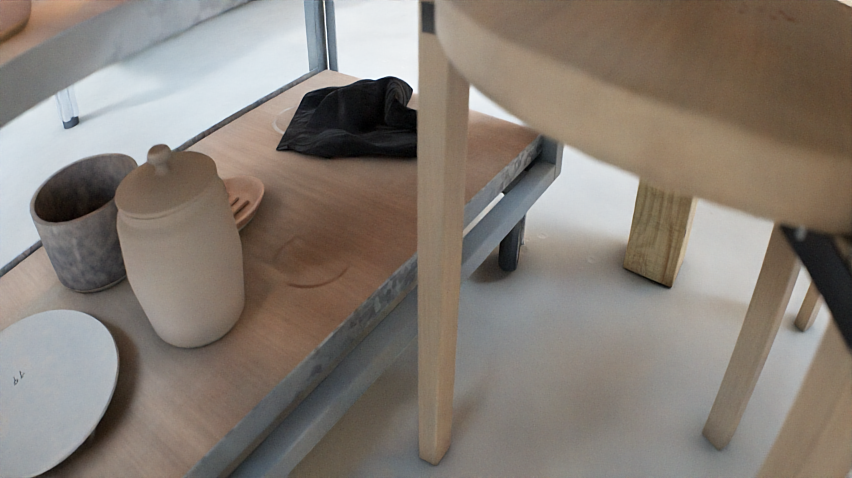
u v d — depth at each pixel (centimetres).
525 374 71.6
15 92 22.1
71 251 52.3
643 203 79.3
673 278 81.7
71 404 44.4
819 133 16.7
